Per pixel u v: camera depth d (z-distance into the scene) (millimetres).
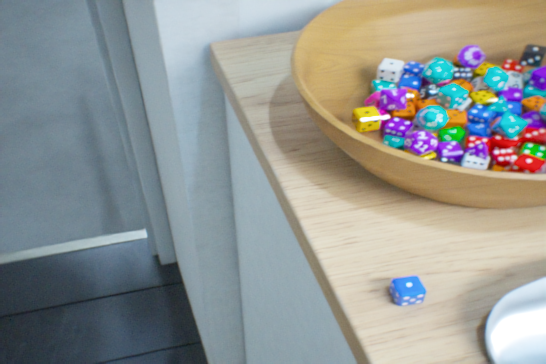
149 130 1260
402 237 504
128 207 1694
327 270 483
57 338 1436
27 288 1525
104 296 1509
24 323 1463
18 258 1581
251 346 1113
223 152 823
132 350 1415
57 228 1647
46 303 1497
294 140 580
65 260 1579
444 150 539
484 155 529
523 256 492
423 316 457
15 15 2304
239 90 629
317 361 645
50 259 1582
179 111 756
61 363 1397
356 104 602
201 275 1016
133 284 1531
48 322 1464
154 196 1380
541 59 604
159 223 1450
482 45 643
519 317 443
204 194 875
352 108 598
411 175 472
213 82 735
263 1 680
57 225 1653
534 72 585
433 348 440
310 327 634
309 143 577
